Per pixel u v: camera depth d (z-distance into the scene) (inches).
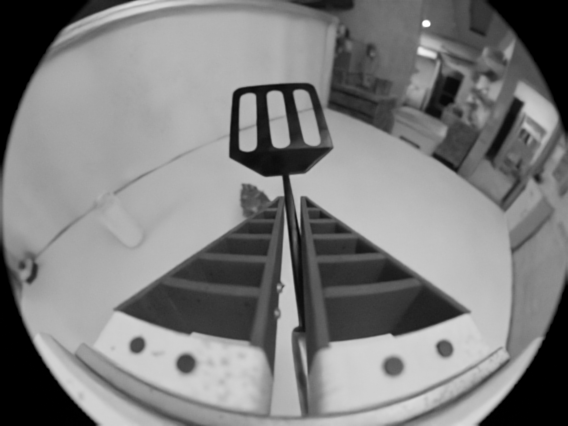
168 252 14.87
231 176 22.44
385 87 57.41
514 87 34.77
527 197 40.74
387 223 18.18
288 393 8.19
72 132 11.17
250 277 2.23
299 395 2.64
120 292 11.42
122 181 20.27
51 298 8.03
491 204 21.66
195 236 16.30
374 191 21.57
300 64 30.99
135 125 17.79
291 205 4.38
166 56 15.18
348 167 24.72
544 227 28.21
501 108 48.73
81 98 10.05
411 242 16.52
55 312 7.32
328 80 36.73
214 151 26.61
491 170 111.61
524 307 23.75
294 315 12.11
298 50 28.33
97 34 6.89
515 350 16.56
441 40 120.72
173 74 17.48
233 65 22.79
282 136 30.19
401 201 20.60
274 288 2.01
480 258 14.55
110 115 14.57
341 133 32.43
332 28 26.93
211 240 16.13
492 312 9.83
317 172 23.52
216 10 14.69
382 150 29.21
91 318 8.87
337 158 26.14
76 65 7.23
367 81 63.70
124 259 13.68
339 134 32.04
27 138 5.72
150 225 16.75
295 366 2.92
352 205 19.78
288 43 25.68
